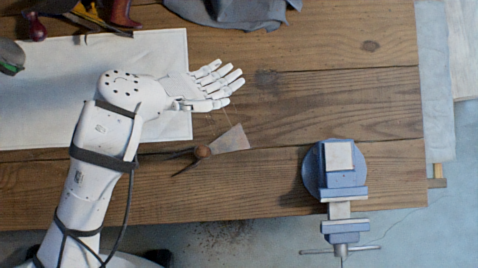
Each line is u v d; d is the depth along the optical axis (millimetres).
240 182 1528
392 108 1531
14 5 1533
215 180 1528
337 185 1413
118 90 1058
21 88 1528
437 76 1585
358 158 1507
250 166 1528
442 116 1586
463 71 1914
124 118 1040
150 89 1103
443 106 1590
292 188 1528
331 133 1530
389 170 1529
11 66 1440
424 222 2406
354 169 1454
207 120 1530
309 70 1537
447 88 1599
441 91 1585
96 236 1130
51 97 1528
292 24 1534
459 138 2411
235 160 1529
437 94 1581
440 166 1600
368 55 1533
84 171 1043
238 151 1529
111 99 1050
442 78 1590
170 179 1528
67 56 1530
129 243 2402
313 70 1541
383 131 1530
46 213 1526
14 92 1528
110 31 1532
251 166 1528
